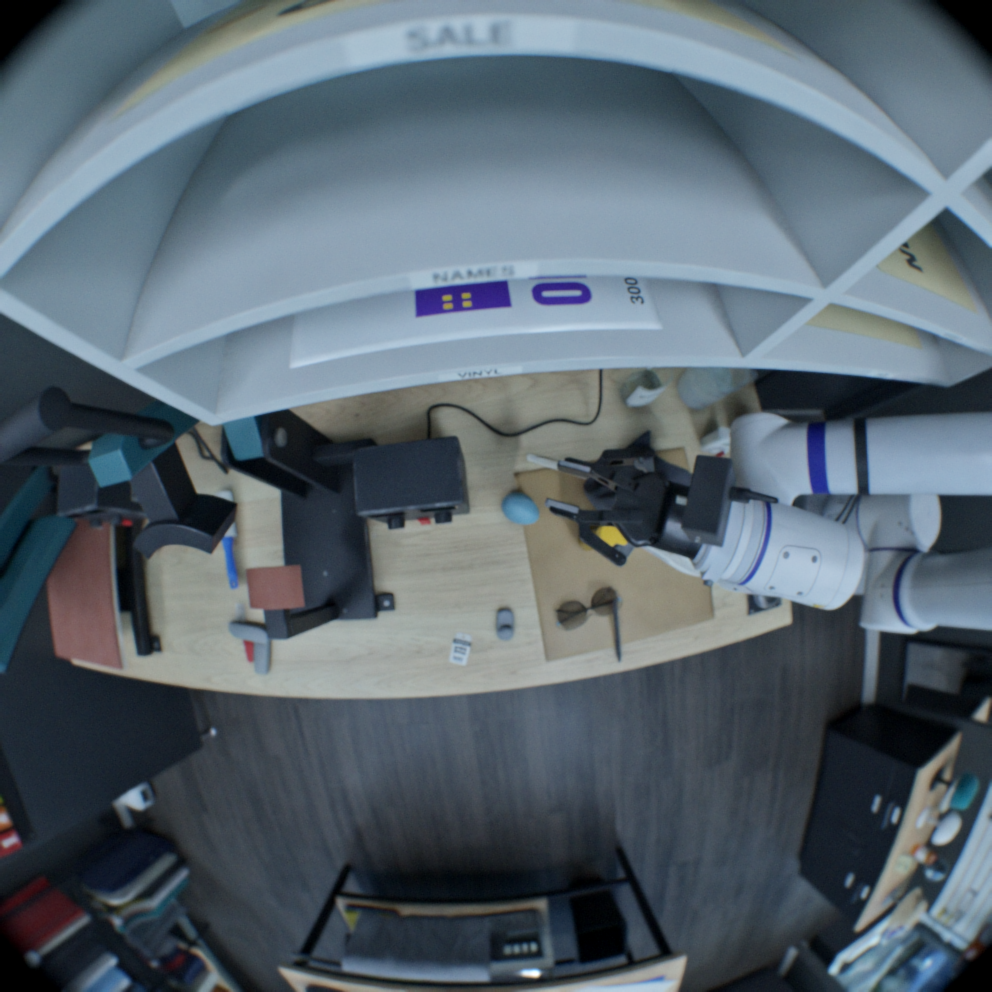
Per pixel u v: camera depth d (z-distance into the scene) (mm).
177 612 765
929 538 498
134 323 157
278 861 1332
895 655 1309
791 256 169
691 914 1297
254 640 740
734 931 1242
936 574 386
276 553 793
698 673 1533
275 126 183
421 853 1385
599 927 997
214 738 1434
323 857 1356
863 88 63
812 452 393
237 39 51
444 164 171
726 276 169
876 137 56
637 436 841
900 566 503
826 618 1567
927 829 643
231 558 758
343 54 52
